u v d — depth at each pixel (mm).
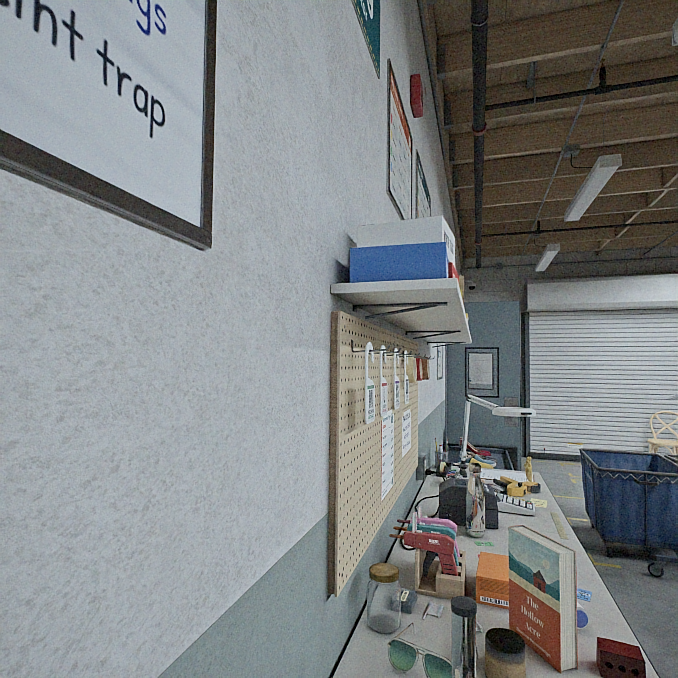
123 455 367
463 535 1579
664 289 6493
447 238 964
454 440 4043
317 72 818
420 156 2307
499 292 7629
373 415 949
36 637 294
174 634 428
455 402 4056
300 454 734
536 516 1790
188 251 451
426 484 2257
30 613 291
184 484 443
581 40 2512
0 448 273
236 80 542
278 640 649
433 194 2989
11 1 275
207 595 481
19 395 284
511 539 1014
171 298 426
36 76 290
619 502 3436
